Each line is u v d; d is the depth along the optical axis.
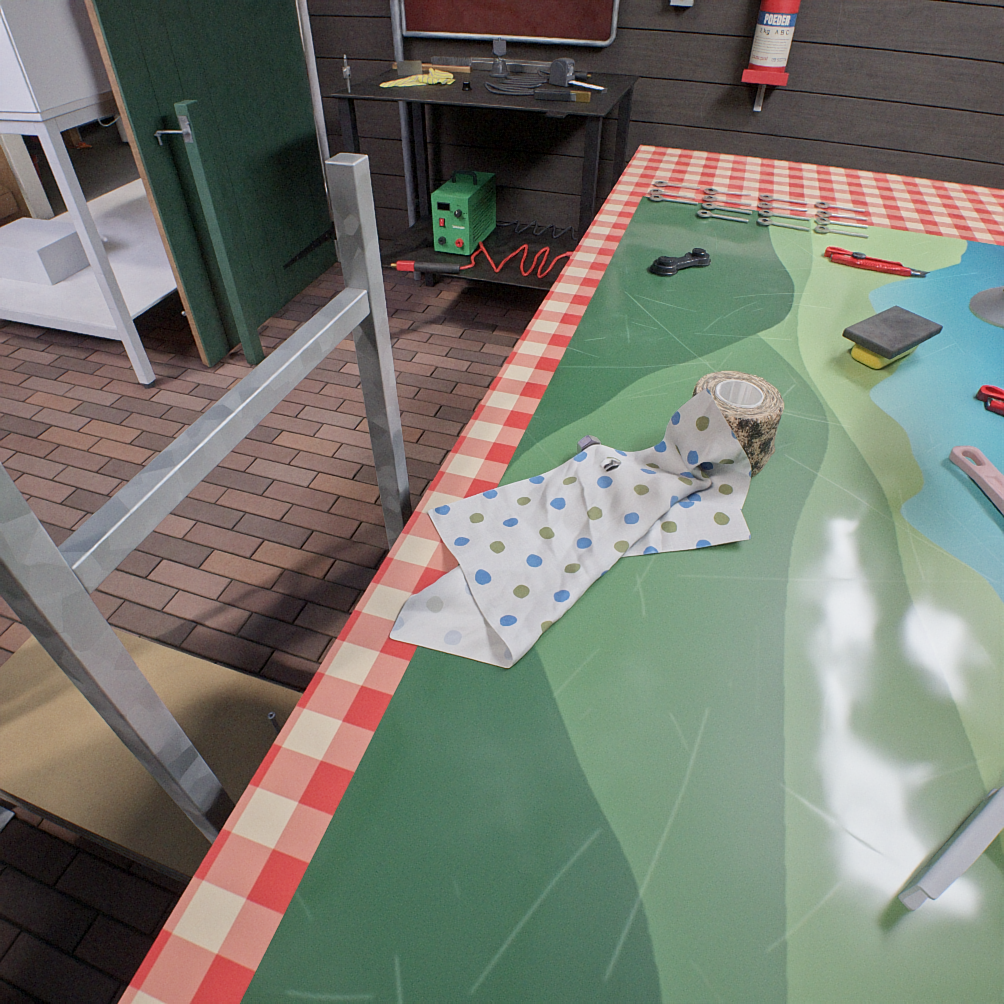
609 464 0.617
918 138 1.956
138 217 2.739
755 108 2.047
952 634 0.504
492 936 0.356
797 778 0.422
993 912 0.360
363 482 1.844
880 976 0.339
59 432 2.007
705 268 1.000
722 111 2.085
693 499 0.616
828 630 0.508
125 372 2.258
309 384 2.200
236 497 1.789
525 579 0.542
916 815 0.402
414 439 1.981
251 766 1.022
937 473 0.648
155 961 0.344
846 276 0.988
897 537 0.582
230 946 0.350
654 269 0.982
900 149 1.992
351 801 0.411
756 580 0.545
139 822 0.954
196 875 0.377
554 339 0.837
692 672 0.481
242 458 1.912
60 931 1.020
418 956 0.348
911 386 0.764
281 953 0.348
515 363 0.794
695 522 0.581
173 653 1.173
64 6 1.564
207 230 2.085
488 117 2.326
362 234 0.512
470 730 0.447
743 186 1.298
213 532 1.691
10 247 2.193
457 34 2.139
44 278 2.241
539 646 0.498
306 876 0.378
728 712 0.457
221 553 1.638
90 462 1.898
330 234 2.786
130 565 1.606
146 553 1.644
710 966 0.345
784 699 0.464
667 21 1.969
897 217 1.188
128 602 1.522
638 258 1.025
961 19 1.735
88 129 4.806
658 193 1.240
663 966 0.345
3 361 2.321
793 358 0.807
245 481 1.839
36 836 1.130
